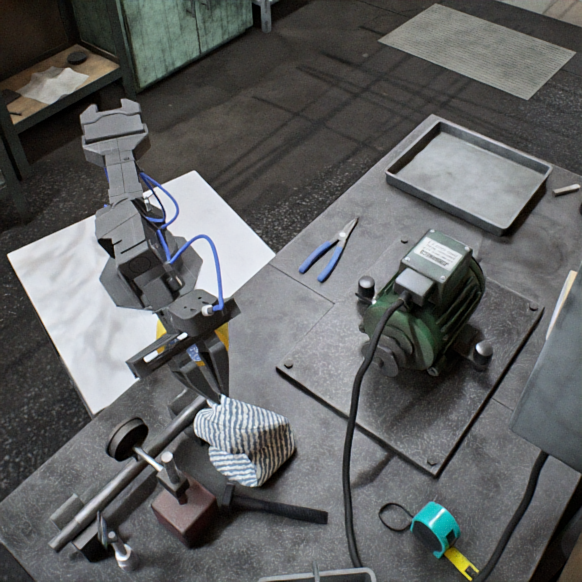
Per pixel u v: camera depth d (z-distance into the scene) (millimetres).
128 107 1029
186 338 799
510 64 3051
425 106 2795
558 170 1324
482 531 799
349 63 3059
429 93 2870
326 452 879
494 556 743
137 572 762
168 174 2461
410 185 1248
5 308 1985
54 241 1419
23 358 1850
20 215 2219
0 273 2091
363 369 815
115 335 1234
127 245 776
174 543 789
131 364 741
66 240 1421
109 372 1173
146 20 2664
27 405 1738
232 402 790
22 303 2000
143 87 2886
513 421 562
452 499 830
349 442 823
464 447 883
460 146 1380
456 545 787
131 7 2570
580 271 423
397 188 1283
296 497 833
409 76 2974
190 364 763
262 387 955
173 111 2770
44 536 791
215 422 788
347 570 712
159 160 2524
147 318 1265
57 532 796
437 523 749
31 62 2640
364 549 784
